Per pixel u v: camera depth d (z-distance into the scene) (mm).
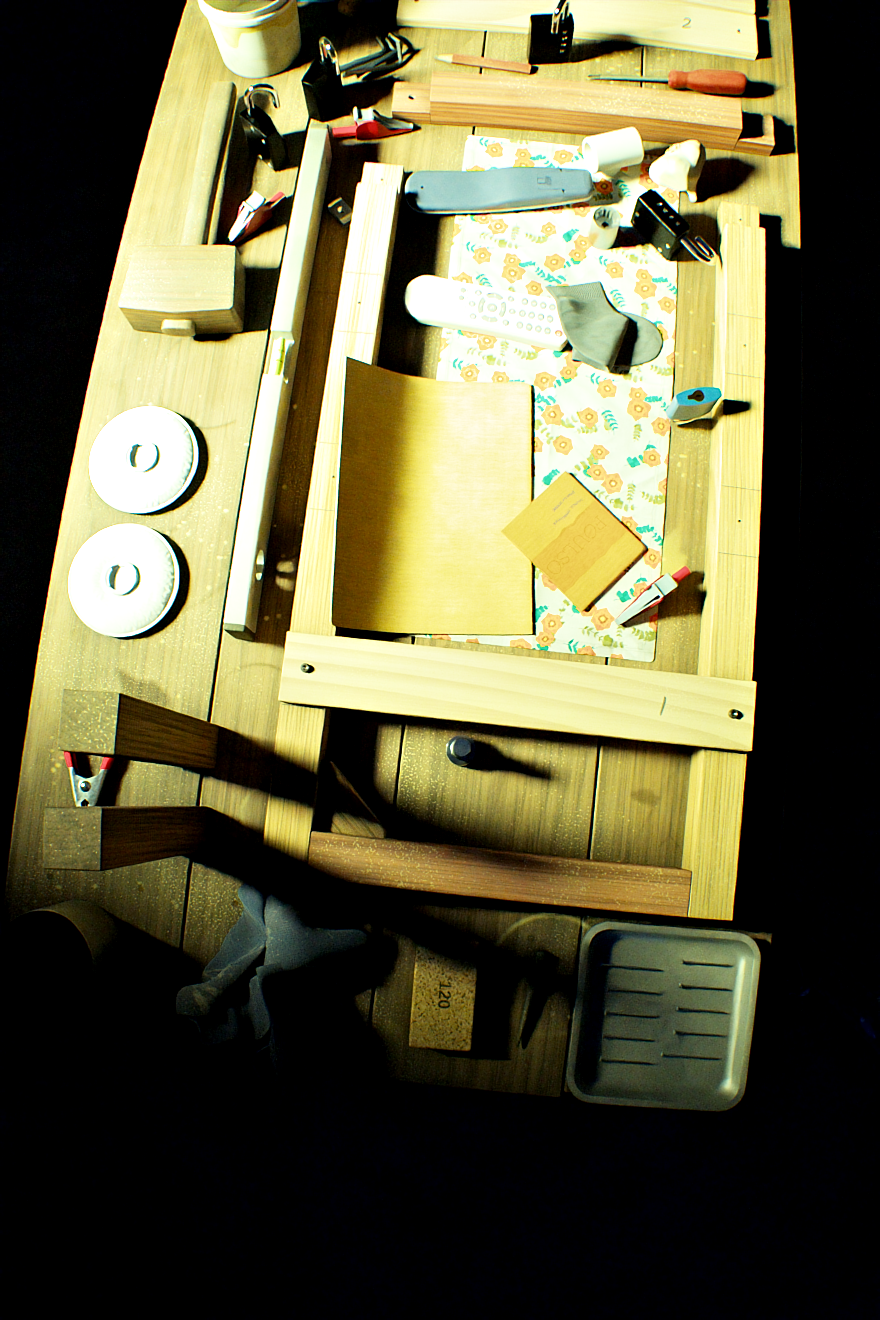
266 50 1015
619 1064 906
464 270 1021
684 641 964
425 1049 913
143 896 936
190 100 1062
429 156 1044
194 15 1081
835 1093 1606
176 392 1008
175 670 967
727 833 893
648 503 982
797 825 1673
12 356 1818
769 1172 1589
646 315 1012
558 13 958
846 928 1647
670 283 1017
